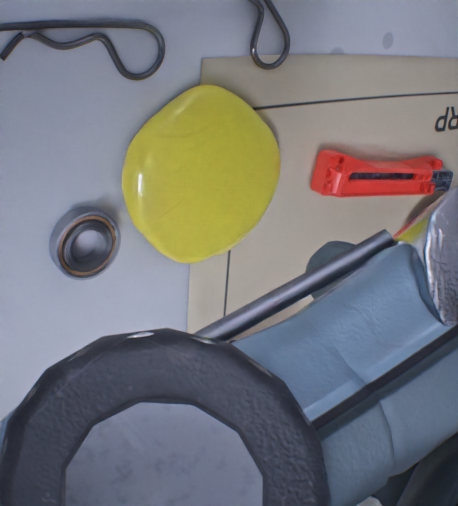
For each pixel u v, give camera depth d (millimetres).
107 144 235
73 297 255
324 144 316
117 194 248
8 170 211
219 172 255
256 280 327
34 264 236
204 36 242
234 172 260
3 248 223
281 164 302
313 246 348
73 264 240
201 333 51
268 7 252
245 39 256
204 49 245
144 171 237
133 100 234
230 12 244
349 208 355
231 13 245
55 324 255
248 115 258
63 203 233
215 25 243
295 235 333
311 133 306
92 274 249
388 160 361
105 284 264
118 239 250
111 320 275
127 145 241
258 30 253
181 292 296
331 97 304
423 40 337
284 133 294
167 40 231
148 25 220
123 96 230
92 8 204
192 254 271
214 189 257
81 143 227
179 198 248
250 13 251
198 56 244
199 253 273
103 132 231
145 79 233
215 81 254
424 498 51
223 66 253
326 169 308
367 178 337
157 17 224
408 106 351
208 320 315
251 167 266
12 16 186
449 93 375
